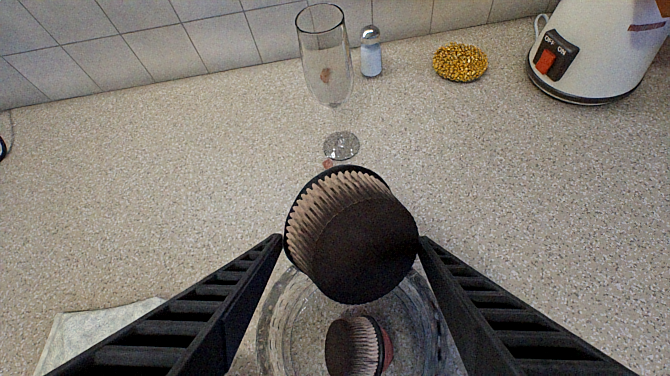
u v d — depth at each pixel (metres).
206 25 0.585
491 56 0.598
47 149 0.614
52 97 0.675
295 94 0.609
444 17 0.622
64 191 0.558
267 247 0.151
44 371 0.407
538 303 0.386
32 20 0.547
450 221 0.450
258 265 0.132
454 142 0.514
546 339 0.084
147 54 0.619
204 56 0.635
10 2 0.521
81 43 0.588
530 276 0.402
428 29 0.639
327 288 0.152
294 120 0.577
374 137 0.537
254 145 0.559
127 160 0.576
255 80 0.642
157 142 0.590
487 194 0.463
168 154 0.572
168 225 0.500
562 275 0.398
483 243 0.429
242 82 0.644
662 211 0.422
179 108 0.628
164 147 0.581
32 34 0.566
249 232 0.477
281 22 0.596
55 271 0.483
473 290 0.119
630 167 0.458
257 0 0.559
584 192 0.448
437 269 0.130
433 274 0.136
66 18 0.550
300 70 0.641
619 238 0.412
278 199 0.500
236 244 0.470
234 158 0.550
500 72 0.576
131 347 0.079
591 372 0.073
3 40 0.569
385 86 0.592
